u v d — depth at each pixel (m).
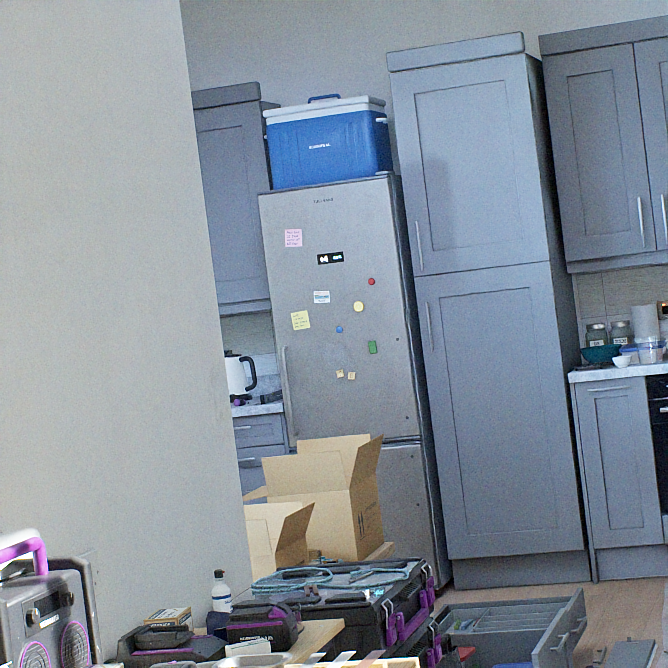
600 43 7.407
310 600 3.587
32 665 2.573
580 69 7.449
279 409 7.634
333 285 7.437
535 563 7.447
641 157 7.404
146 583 3.541
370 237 7.377
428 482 7.451
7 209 3.121
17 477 3.043
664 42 7.345
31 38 3.299
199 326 4.004
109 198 3.577
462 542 7.466
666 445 7.198
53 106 3.361
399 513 7.426
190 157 4.071
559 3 7.784
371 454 6.152
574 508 7.322
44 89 3.330
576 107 7.472
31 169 3.235
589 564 7.784
